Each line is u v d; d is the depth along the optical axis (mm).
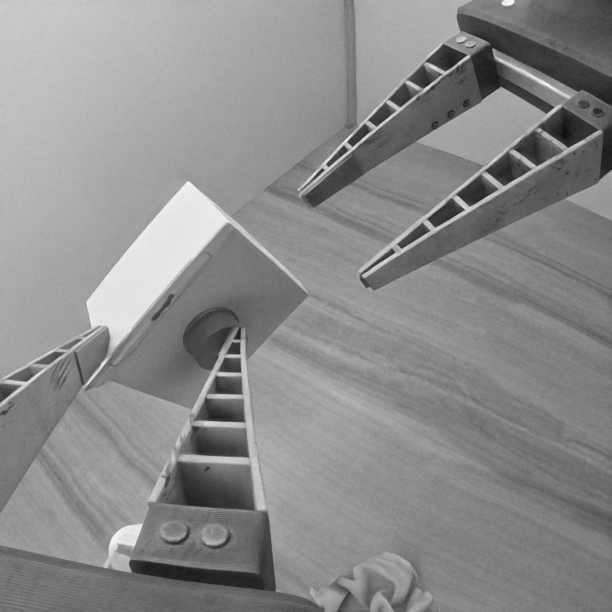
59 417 112
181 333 150
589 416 607
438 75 154
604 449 567
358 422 648
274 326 179
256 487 66
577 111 113
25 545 528
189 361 161
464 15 152
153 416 675
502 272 814
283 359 729
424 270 832
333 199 990
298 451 625
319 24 892
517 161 122
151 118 672
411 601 456
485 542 511
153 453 633
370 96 1112
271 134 958
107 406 690
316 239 908
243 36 738
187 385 168
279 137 987
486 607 452
